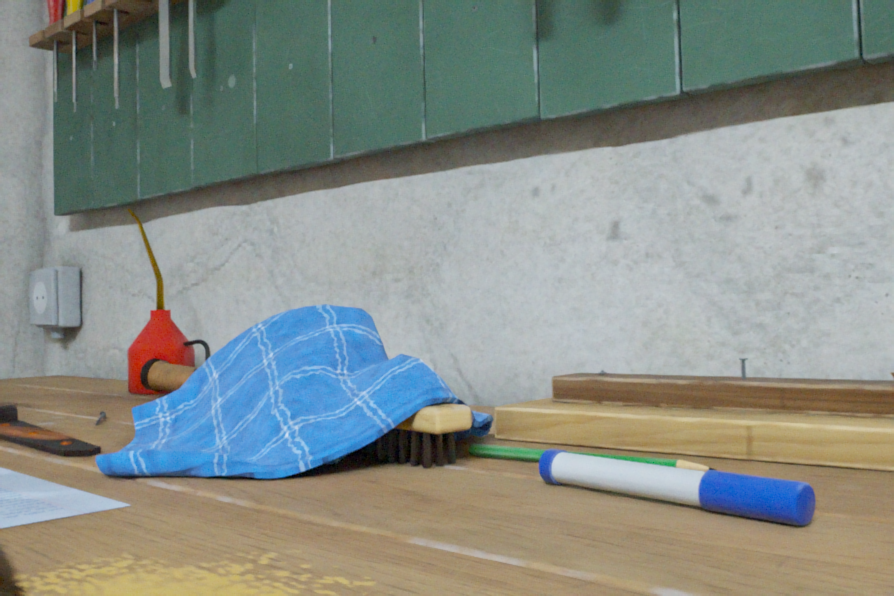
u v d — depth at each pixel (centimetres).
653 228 72.2
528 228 80.0
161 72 105.4
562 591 27.9
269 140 98.9
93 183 126.3
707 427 51.4
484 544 33.8
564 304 77.5
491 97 77.9
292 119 96.2
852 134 61.4
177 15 111.4
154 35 115.1
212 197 112.8
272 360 58.5
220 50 105.1
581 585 28.4
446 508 40.1
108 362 132.0
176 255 118.8
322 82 92.9
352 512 39.7
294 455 48.7
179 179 111.1
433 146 88.1
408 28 84.6
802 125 63.8
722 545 32.6
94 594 28.0
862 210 61.1
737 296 67.6
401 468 50.6
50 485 46.8
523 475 47.8
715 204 68.5
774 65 61.2
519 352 80.8
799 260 64.2
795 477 44.9
